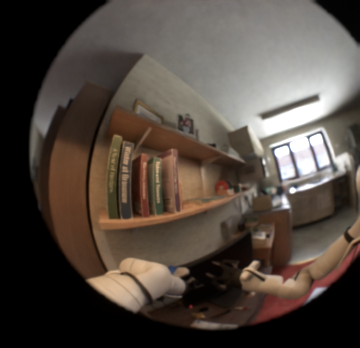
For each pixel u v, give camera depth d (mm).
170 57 702
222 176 1085
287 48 585
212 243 634
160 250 340
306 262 440
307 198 1429
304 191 1507
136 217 224
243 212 1257
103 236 176
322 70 670
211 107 1415
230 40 606
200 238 572
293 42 493
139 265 86
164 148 536
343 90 799
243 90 1199
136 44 469
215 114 1454
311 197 1383
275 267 647
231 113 1634
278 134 2587
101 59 406
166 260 328
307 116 1785
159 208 291
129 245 245
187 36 541
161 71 736
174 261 355
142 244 293
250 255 460
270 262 668
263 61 796
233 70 923
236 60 808
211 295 194
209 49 688
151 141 445
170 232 435
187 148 577
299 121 1988
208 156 761
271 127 2186
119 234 238
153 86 631
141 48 525
